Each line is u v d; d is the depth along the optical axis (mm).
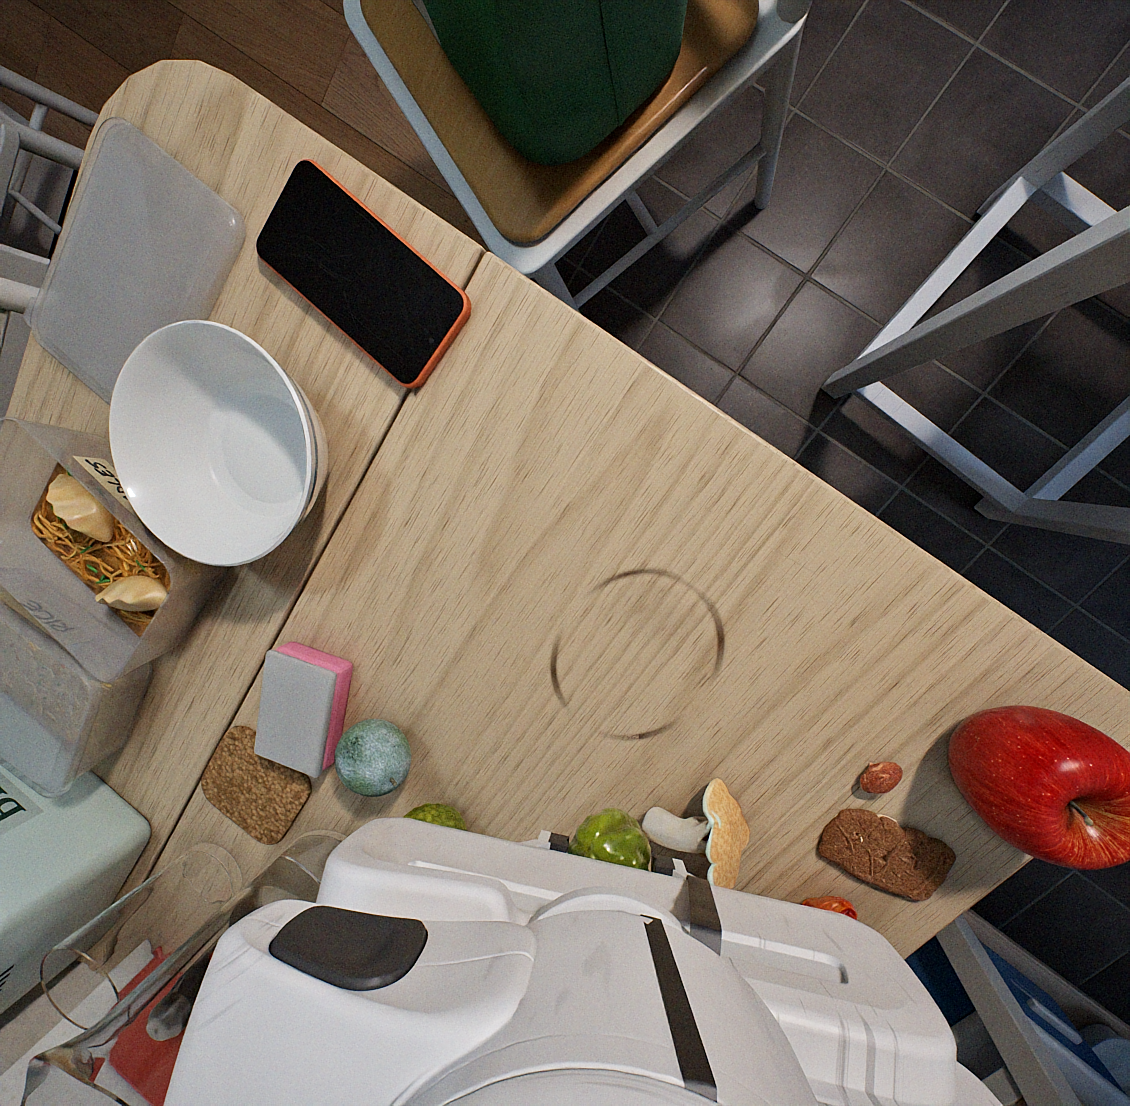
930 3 826
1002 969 881
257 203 344
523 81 428
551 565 346
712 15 504
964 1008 817
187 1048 98
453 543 358
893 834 323
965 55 829
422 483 355
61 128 1193
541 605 353
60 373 405
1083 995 915
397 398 348
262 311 358
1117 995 1047
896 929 342
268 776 427
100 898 466
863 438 960
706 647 334
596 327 313
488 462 342
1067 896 1032
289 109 1074
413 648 381
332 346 351
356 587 381
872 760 325
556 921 112
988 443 919
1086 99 808
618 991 87
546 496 338
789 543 312
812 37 867
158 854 483
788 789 340
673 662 341
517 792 384
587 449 327
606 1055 73
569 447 329
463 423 341
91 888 435
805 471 303
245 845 453
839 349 942
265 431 362
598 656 351
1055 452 901
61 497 374
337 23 1022
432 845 193
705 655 335
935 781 319
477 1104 69
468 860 186
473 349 331
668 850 367
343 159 327
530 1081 70
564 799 377
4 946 374
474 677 374
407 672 386
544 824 384
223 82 335
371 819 418
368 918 114
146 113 350
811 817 340
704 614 330
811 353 953
